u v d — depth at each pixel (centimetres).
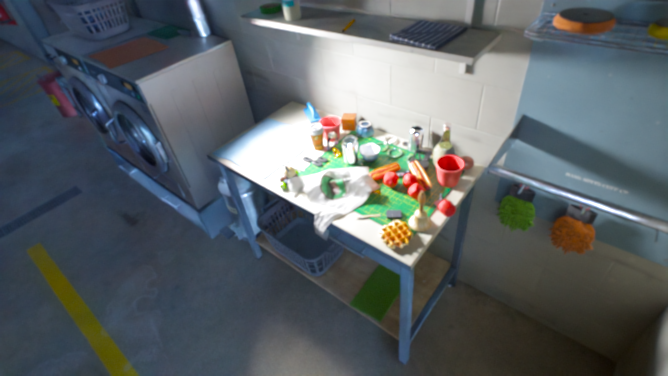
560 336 180.5
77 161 348.1
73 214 289.0
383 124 180.2
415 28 128.7
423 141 169.7
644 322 147.8
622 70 104.7
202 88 209.4
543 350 176.3
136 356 194.5
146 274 235.9
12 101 474.9
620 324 155.8
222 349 192.7
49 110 442.3
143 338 202.0
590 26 91.5
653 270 133.5
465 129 151.6
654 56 98.5
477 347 180.5
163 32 236.4
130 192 303.3
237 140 188.5
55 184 322.8
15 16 546.5
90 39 241.8
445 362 176.6
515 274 179.1
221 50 210.4
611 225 132.2
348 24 139.0
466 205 165.3
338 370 178.7
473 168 154.0
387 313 179.6
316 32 141.7
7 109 457.0
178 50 207.5
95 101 244.6
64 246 262.8
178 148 210.6
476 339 183.5
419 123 165.4
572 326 174.1
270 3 169.2
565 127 123.6
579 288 159.1
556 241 145.6
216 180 240.5
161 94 192.0
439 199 141.0
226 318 206.2
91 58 212.1
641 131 110.0
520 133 135.1
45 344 205.2
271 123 198.2
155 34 234.7
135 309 216.7
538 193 144.1
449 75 142.6
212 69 210.1
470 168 152.0
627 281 142.6
